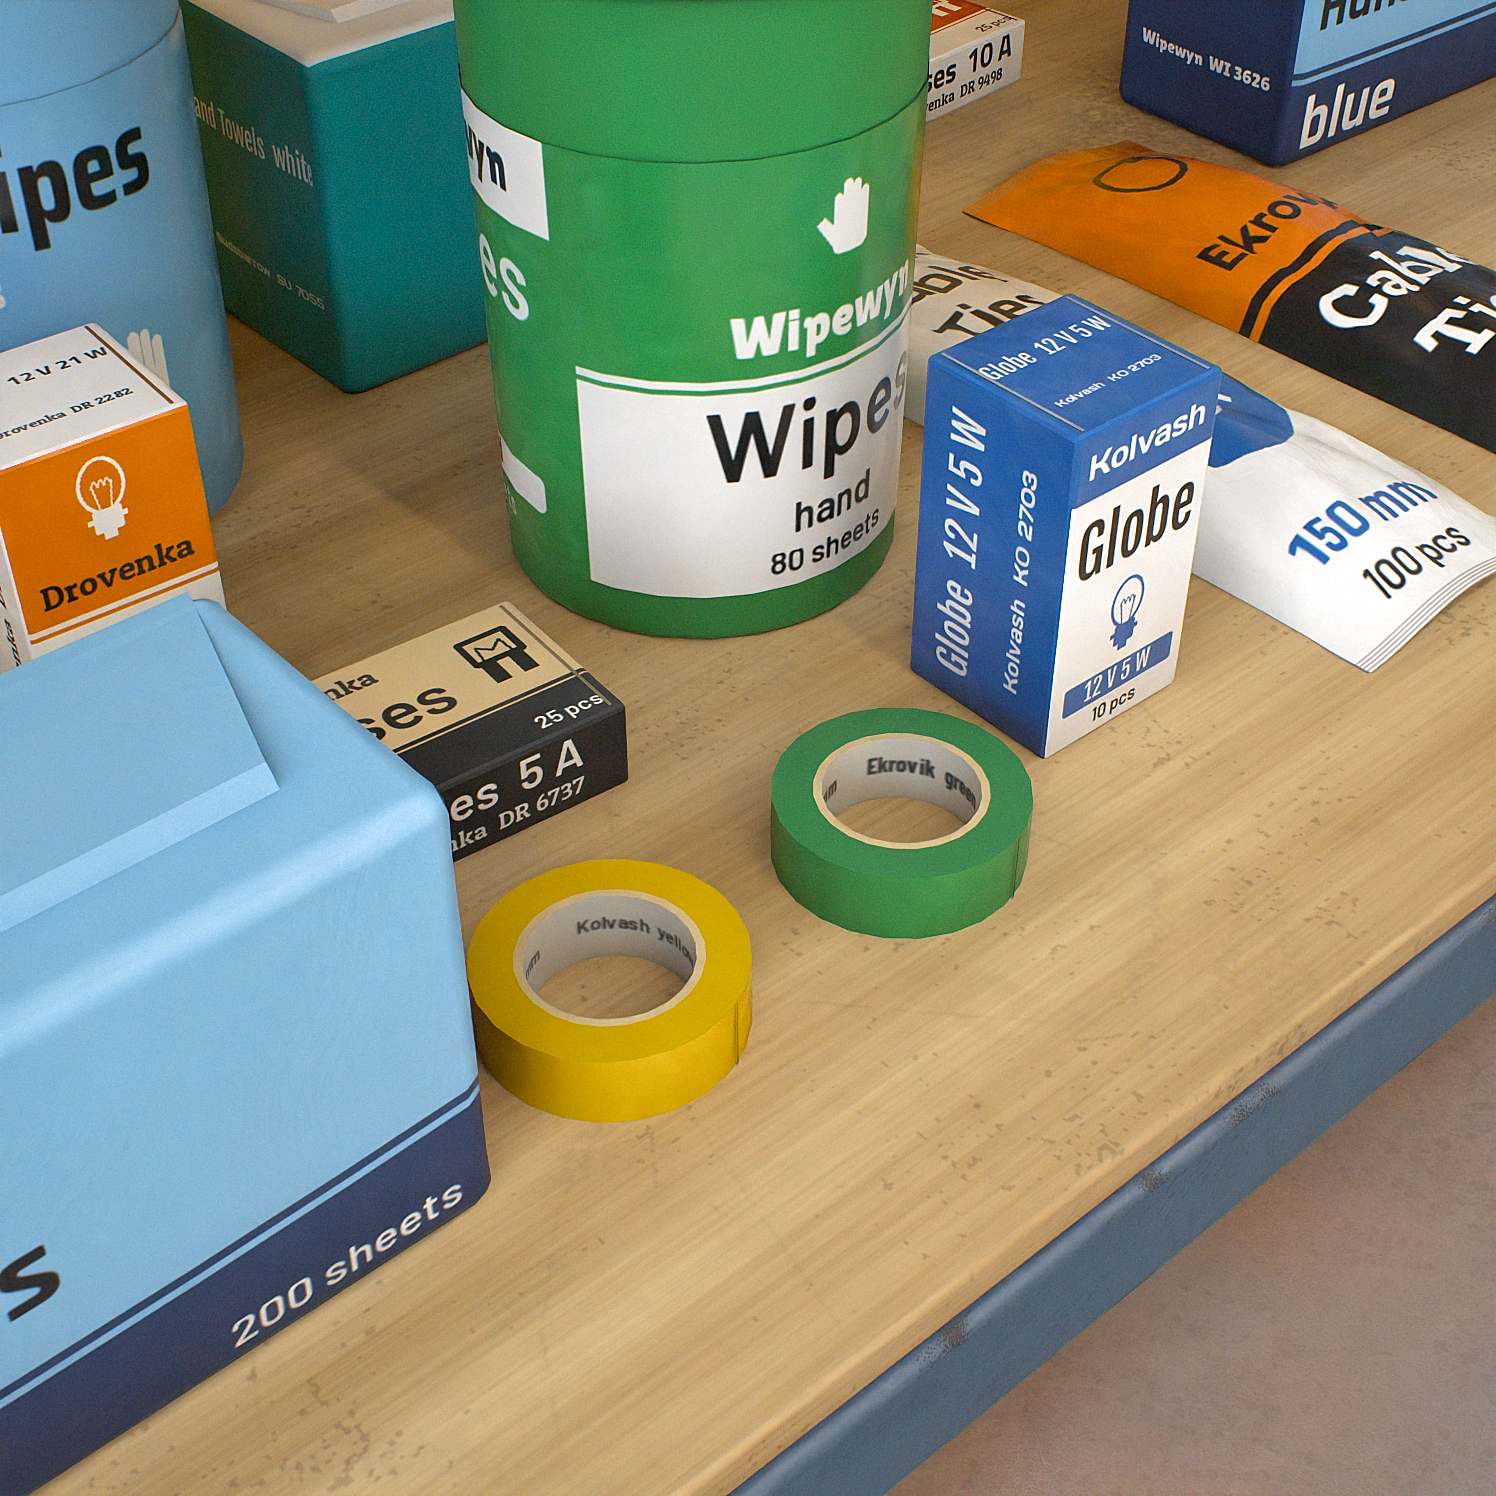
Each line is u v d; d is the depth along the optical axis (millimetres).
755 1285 437
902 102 527
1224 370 709
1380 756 561
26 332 569
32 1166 355
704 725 571
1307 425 656
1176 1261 724
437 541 636
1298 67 794
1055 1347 481
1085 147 837
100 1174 366
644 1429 412
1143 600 552
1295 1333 703
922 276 723
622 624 599
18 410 510
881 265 549
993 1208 451
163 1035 361
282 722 397
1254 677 586
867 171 526
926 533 557
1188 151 834
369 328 683
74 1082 353
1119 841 537
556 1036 462
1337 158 829
